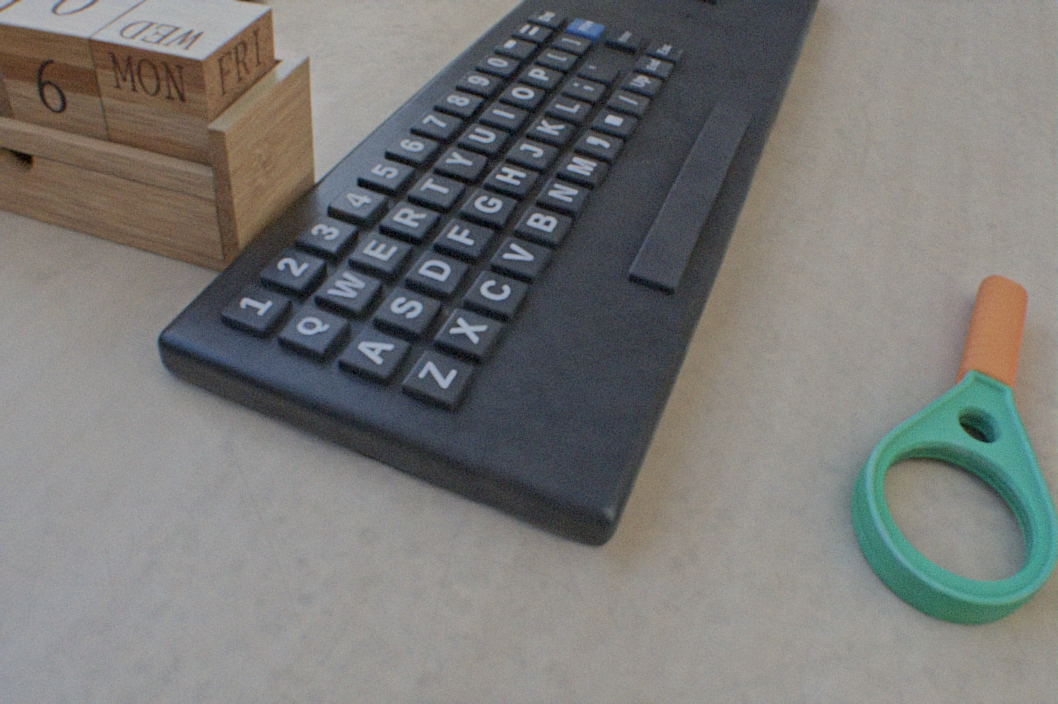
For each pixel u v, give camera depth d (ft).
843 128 1.328
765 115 1.211
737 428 0.860
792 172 1.211
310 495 0.747
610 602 0.710
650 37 1.346
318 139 1.129
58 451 0.742
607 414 0.782
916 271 1.084
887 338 0.984
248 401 0.786
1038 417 0.924
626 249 0.951
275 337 0.799
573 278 0.907
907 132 1.352
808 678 0.679
